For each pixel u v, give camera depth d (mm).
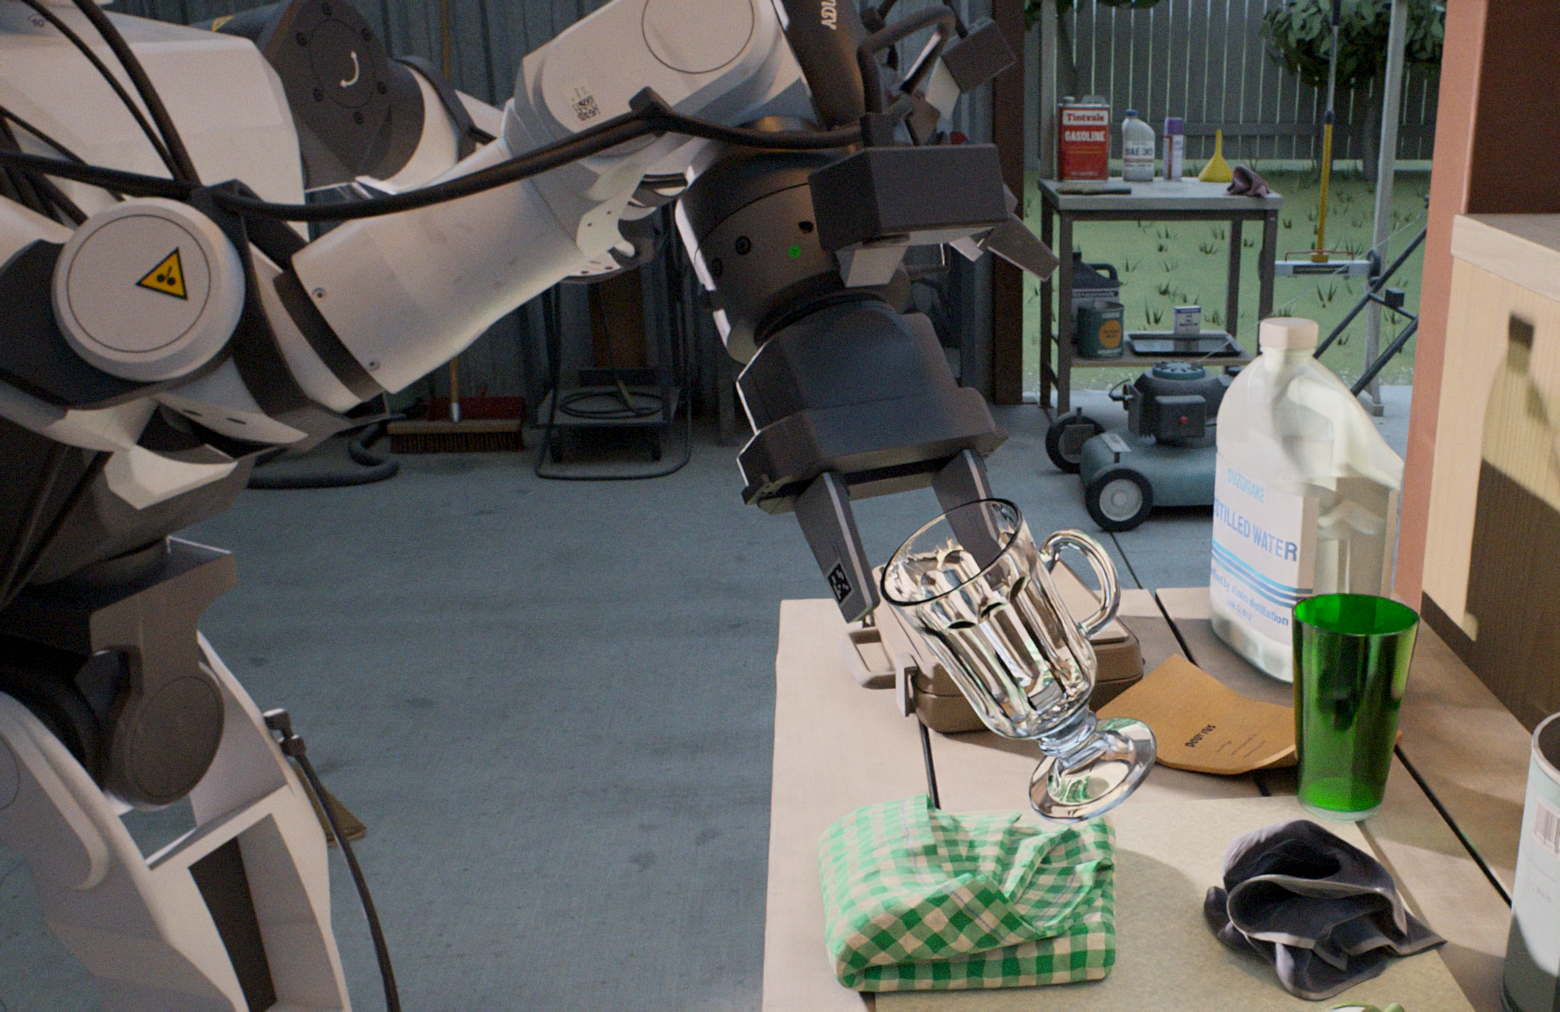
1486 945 1094
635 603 4204
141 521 1036
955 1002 1021
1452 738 1392
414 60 1276
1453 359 1646
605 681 3743
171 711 1128
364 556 4508
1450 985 1046
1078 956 1026
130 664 1087
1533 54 1575
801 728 1392
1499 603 1555
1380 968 1054
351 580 4331
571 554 4548
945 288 6147
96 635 1046
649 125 726
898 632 1450
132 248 726
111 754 1091
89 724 1091
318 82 1146
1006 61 1254
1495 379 1544
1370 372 4875
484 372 6045
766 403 752
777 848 1201
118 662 1108
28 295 734
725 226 751
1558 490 1420
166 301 723
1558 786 942
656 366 6115
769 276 743
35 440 963
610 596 4249
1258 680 1501
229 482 1104
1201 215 5522
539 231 769
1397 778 1321
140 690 1097
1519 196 1623
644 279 5993
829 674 1499
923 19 723
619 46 745
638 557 4533
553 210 765
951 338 6082
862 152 677
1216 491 1558
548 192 760
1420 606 1765
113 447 800
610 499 5023
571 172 749
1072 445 5283
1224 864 1085
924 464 796
